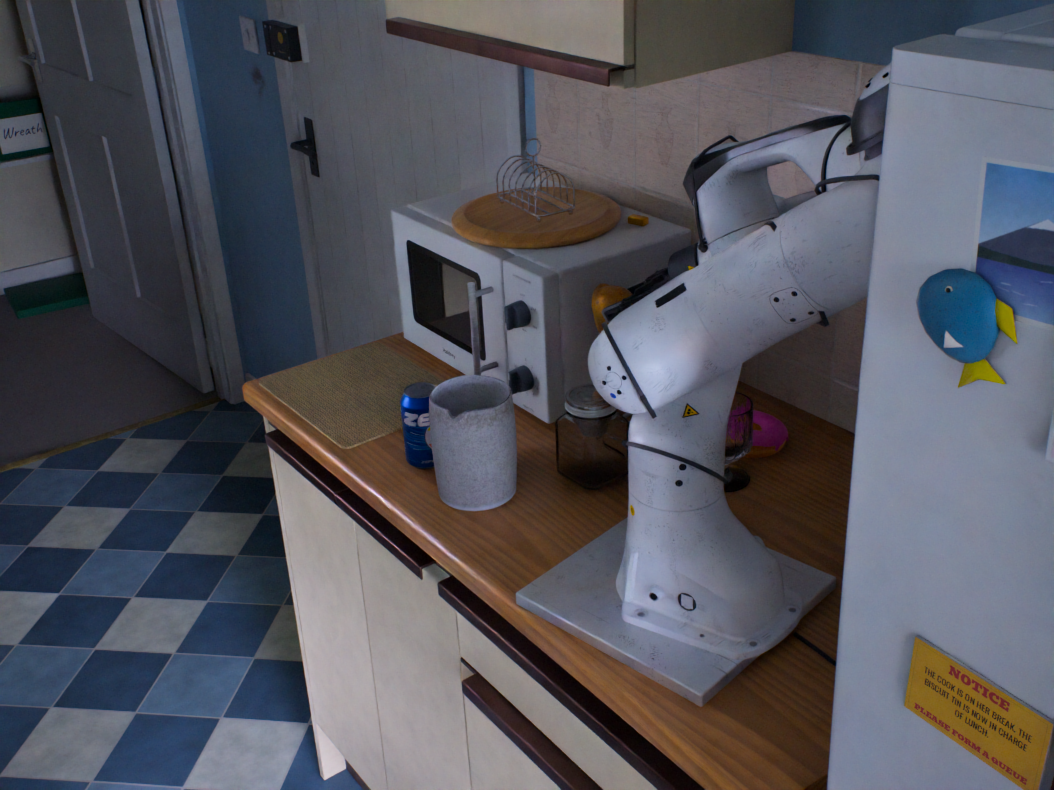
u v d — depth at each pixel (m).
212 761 2.519
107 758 2.547
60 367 4.337
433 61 2.456
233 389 3.973
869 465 0.943
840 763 1.086
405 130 2.637
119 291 4.392
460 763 1.813
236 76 3.317
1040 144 0.747
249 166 3.441
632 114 1.977
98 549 3.259
